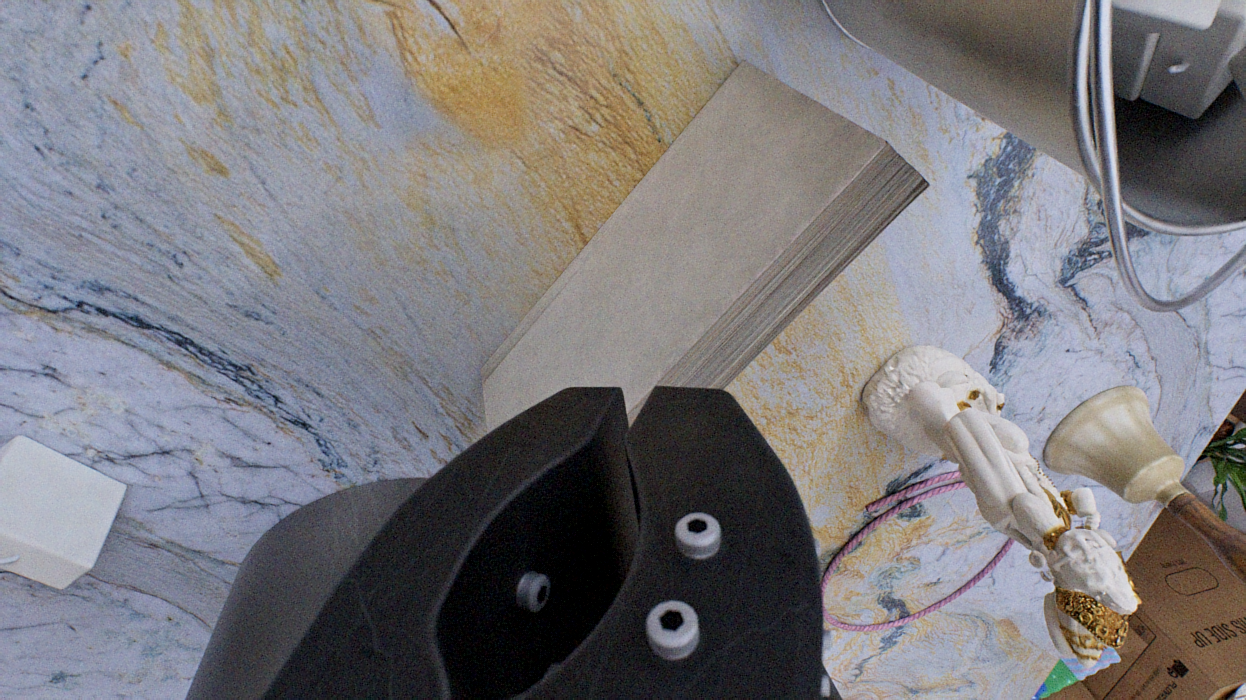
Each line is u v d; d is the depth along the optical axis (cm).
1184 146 20.5
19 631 32.7
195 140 22.9
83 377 26.5
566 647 12.9
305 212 25.3
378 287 27.8
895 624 57.7
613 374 22.8
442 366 30.8
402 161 25.2
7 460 25.9
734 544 9.1
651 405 13.2
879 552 51.0
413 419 32.1
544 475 11.2
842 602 53.8
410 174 25.6
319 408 30.3
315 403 30.1
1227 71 19.0
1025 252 37.1
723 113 25.7
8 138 21.5
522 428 12.7
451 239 27.5
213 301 26.2
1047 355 42.9
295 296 27.0
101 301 25.1
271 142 23.6
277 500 32.5
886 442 43.4
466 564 9.5
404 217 26.4
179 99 22.2
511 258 28.7
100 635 34.3
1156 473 44.2
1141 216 16.6
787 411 39.1
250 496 32.0
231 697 25.4
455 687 8.6
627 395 21.6
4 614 31.9
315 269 26.6
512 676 11.0
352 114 23.8
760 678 7.4
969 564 56.1
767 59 26.9
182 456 29.7
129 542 31.5
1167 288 42.5
